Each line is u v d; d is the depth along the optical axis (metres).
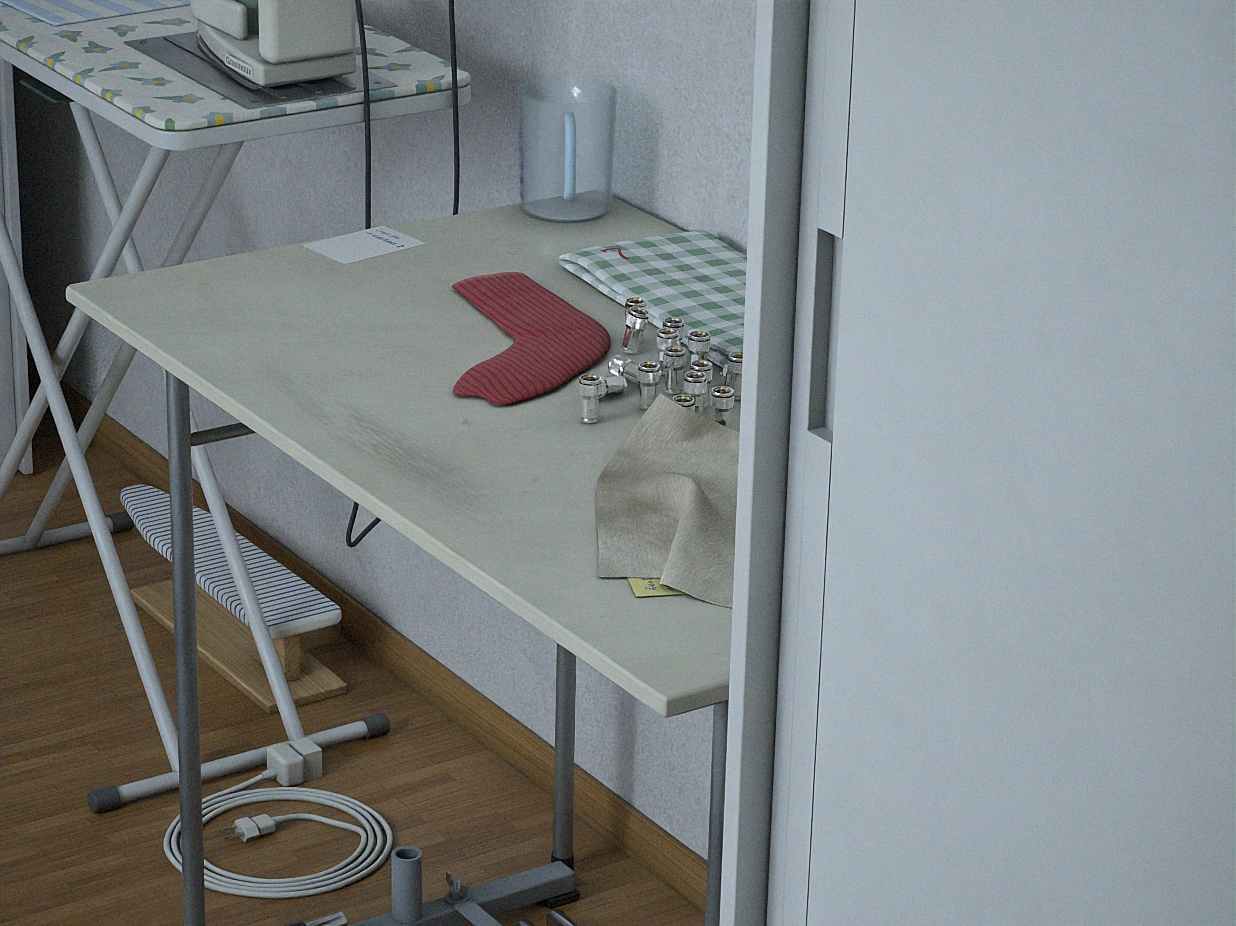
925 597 2.025
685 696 2.255
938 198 1.934
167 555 4.004
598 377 2.708
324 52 3.209
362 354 2.854
